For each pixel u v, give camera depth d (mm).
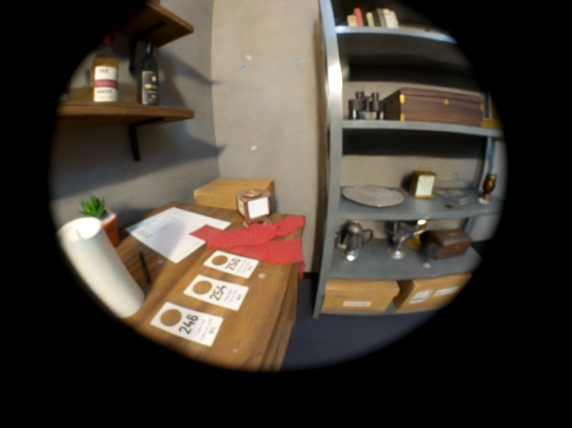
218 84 906
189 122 778
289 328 658
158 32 407
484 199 488
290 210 1000
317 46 719
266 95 857
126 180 480
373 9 511
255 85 856
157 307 191
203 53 797
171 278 265
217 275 286
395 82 673
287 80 808
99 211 316
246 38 790
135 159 506
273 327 179
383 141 767
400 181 791
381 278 600
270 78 826
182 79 692
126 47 387
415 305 602
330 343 587
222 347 140
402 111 477
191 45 695
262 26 748
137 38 392
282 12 697
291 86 812
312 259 1060
